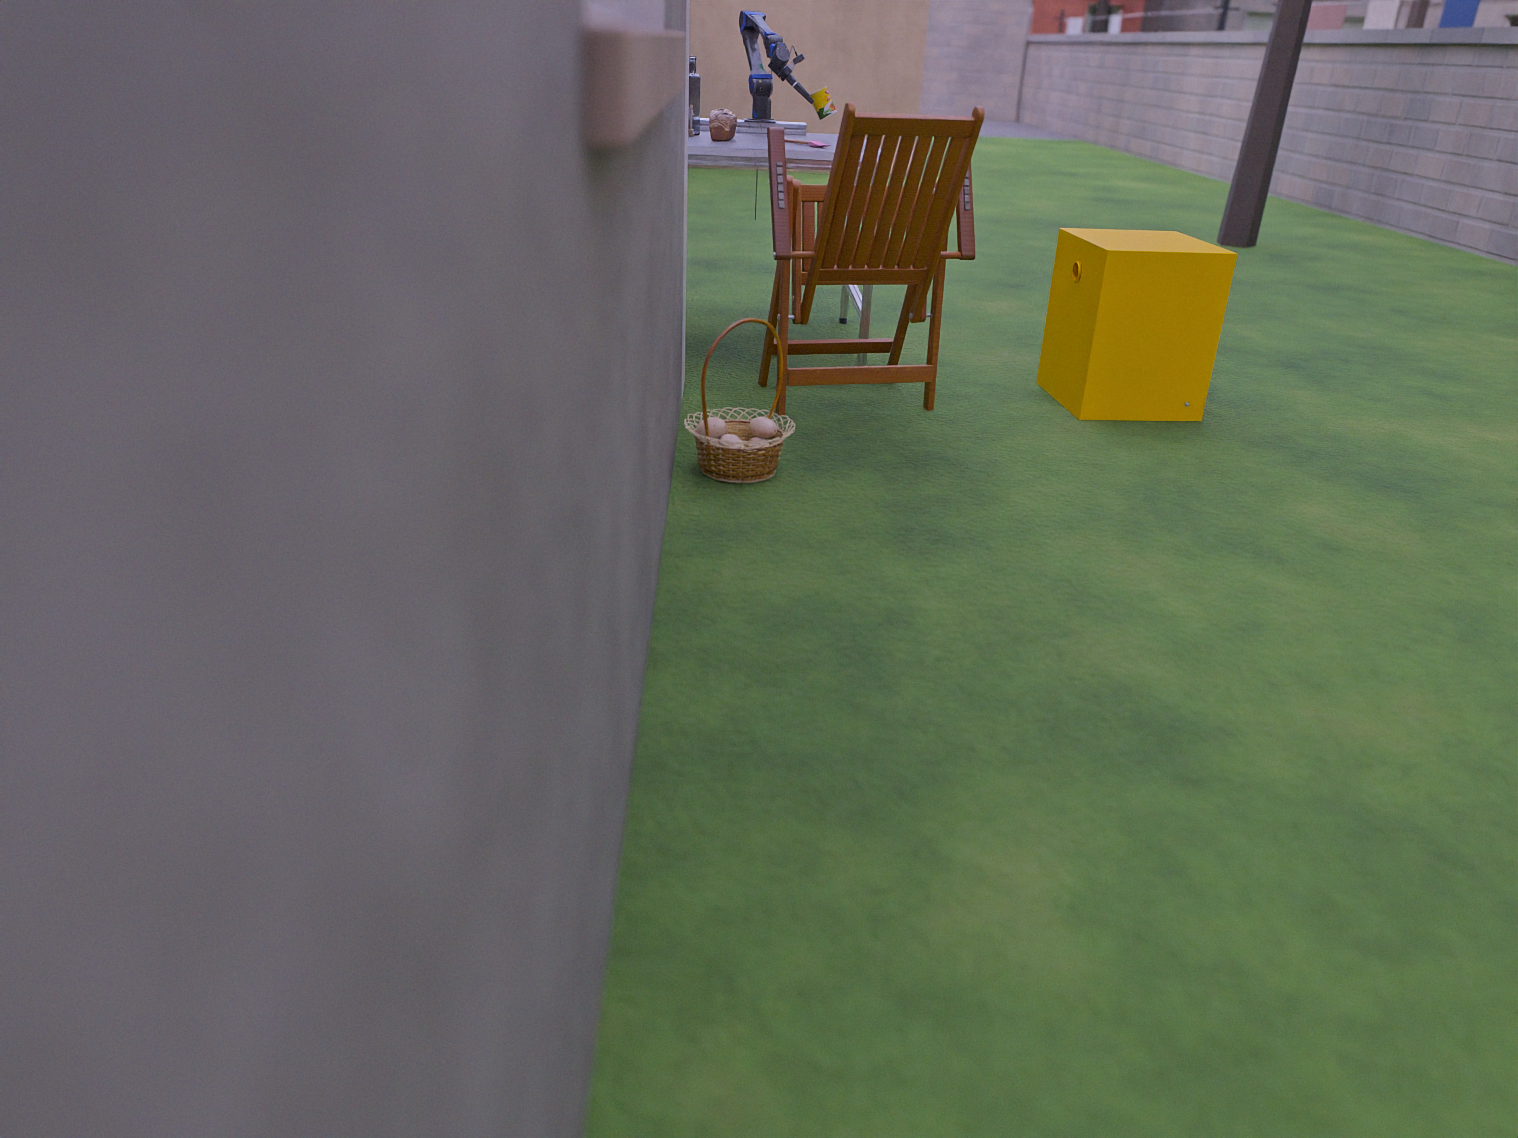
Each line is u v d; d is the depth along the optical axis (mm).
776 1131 1271
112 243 240
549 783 915
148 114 253
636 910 1582
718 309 5121
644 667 2136
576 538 1047
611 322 1320
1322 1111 1326
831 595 2512
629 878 1641
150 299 257
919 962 1515
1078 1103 1322
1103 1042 1405
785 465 3271
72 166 225
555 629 925
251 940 324
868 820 1788
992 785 1887
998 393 4057
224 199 293
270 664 332
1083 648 2338
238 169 301
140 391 253
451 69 528
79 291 228
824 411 3768
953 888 1651
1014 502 3080
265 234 320
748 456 3066
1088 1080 1352
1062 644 2350
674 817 1774
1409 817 1856
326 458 375
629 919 1565
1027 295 5724
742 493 3055
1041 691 2173
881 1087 1330
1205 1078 1362
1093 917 1608
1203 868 1716
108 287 239
